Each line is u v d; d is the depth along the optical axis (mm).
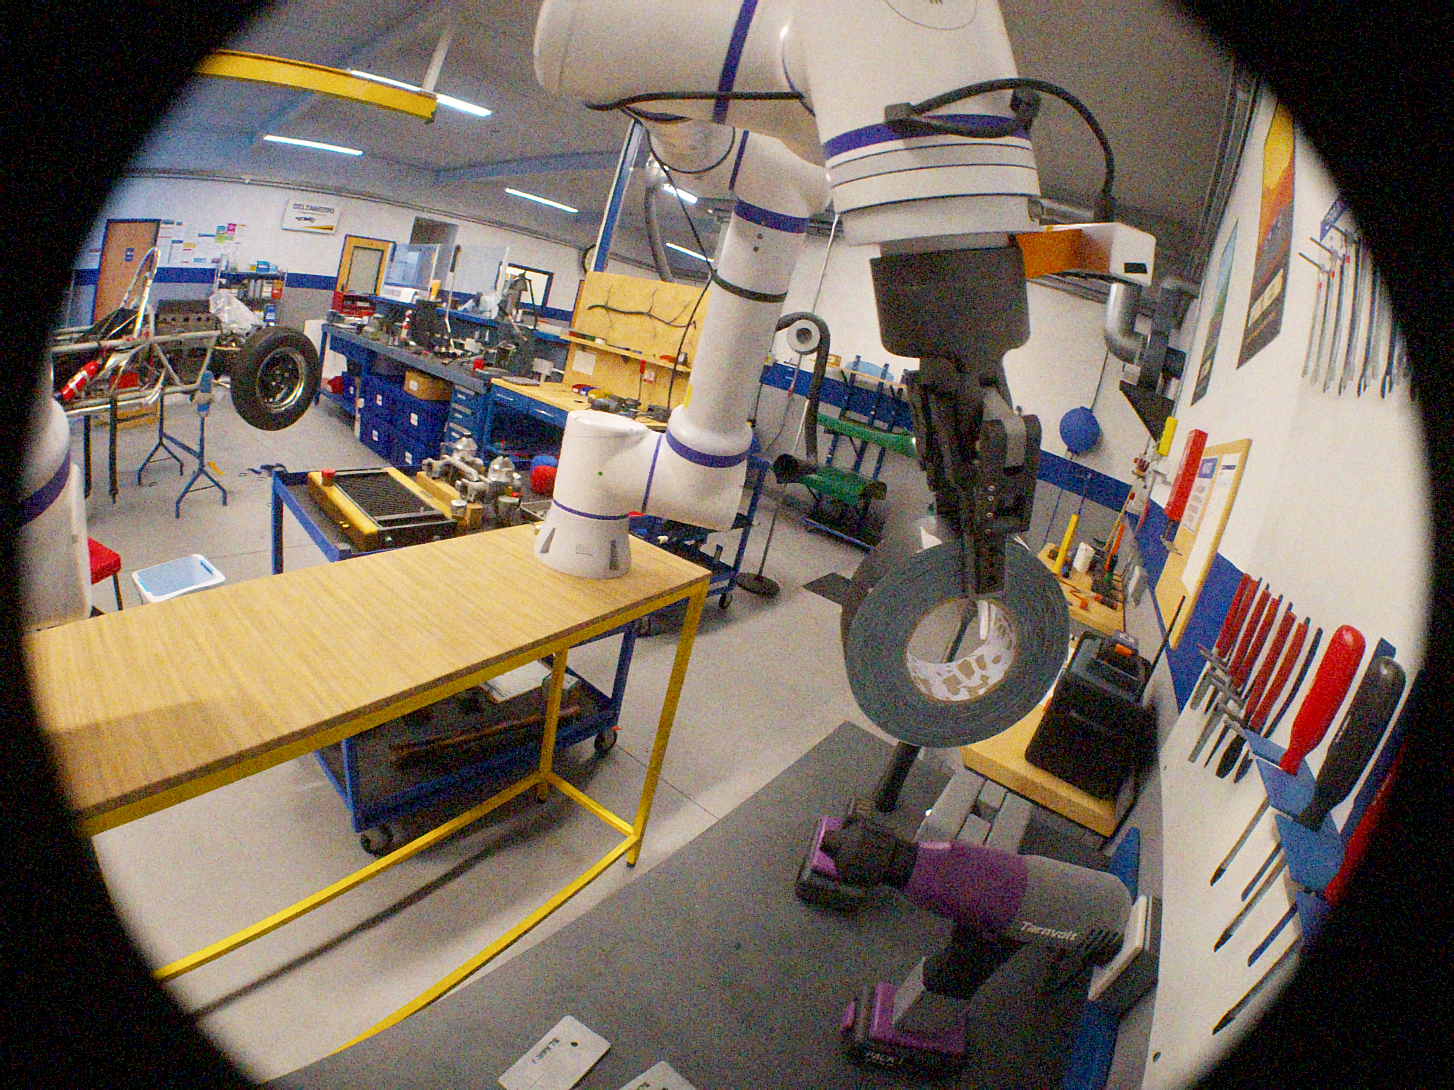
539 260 11836
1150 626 1431
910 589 316
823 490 5222
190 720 499
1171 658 1026
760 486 3322
